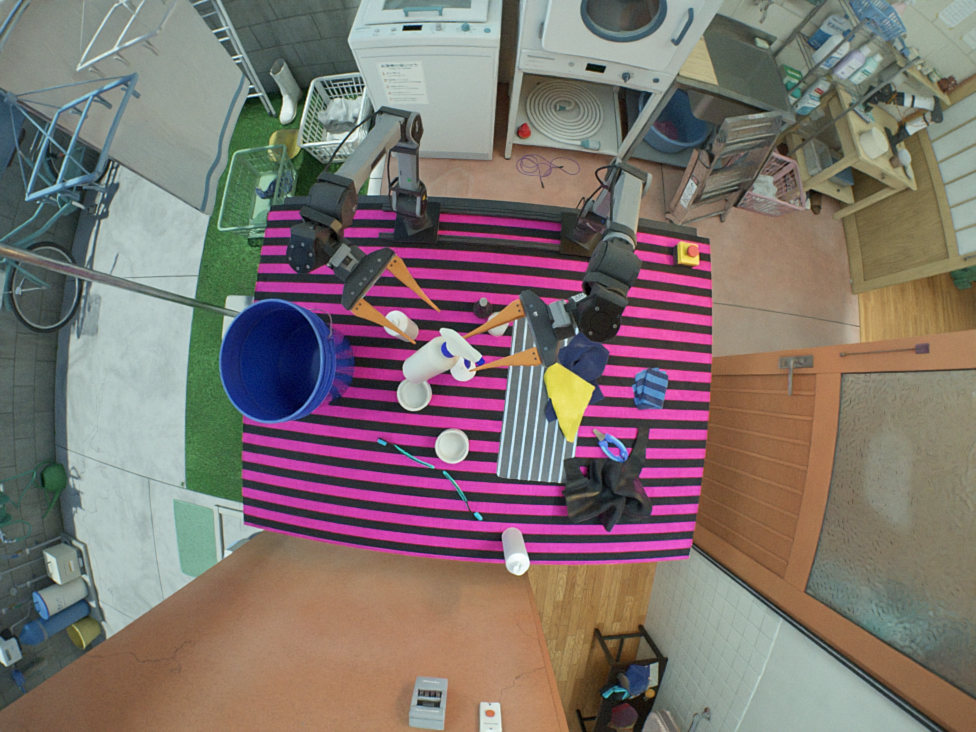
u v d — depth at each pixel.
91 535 1.825
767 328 1.917
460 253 1.115
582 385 1.074
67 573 1.580
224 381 0.812
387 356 1.097
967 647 0.239
